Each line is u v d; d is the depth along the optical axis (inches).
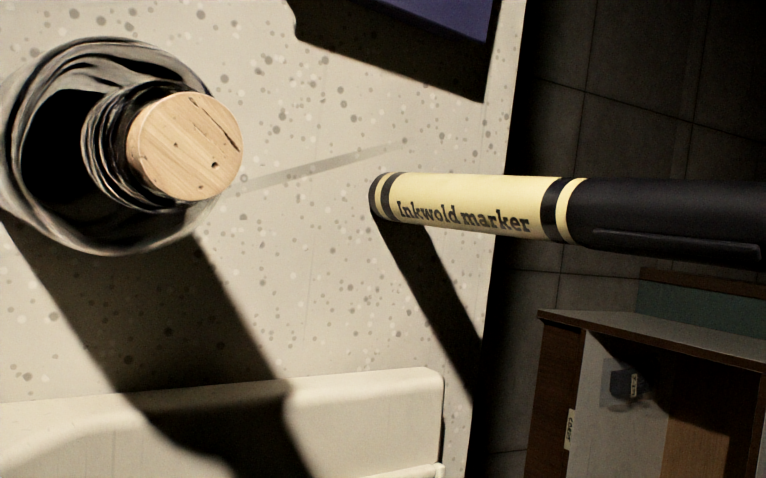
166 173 3.97
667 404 66.05
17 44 6.99
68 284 7.51
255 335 8.75
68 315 7.54
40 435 6.32
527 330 62.73
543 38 59.66
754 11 75.60
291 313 8.98
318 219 9.04
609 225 6.18
